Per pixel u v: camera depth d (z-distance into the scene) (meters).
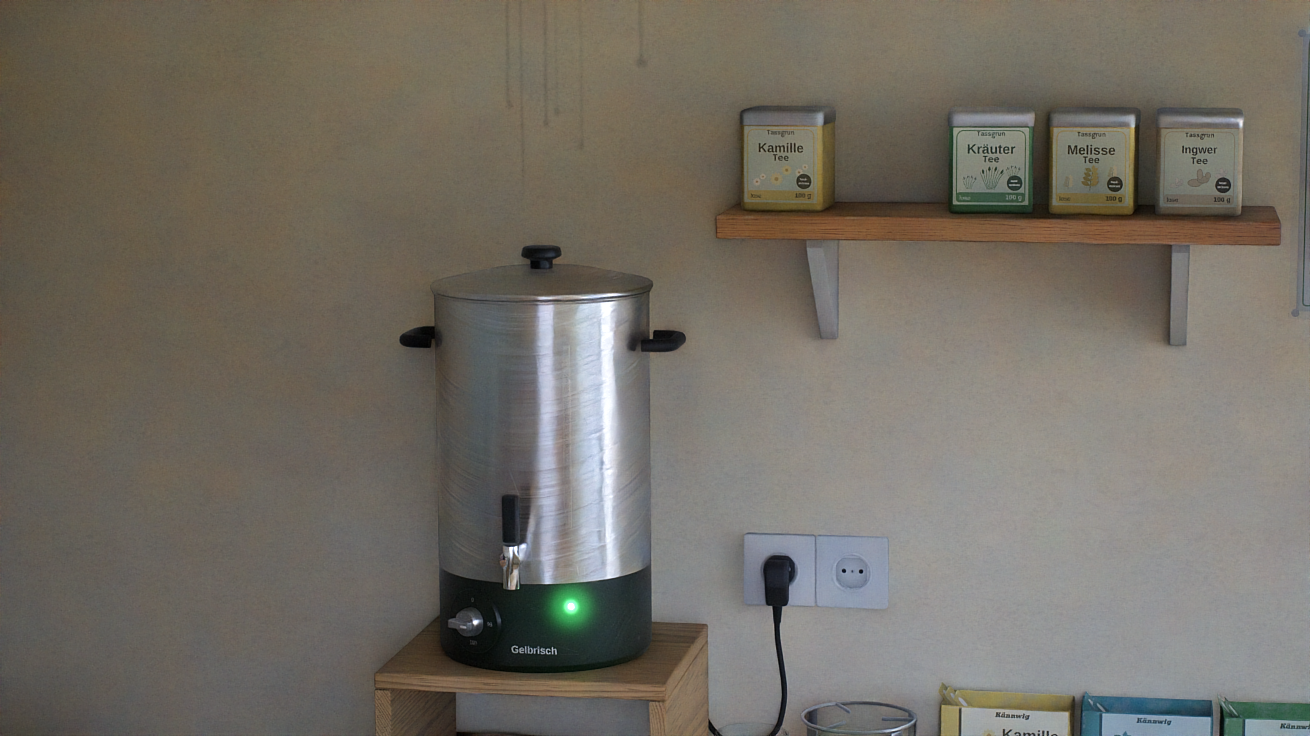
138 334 3.235
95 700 3.311
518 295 2.835
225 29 3.164
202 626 3.273
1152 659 3.076
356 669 3.246
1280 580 3.038
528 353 2.845
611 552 2.901
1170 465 3.042
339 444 3.210
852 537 3.108
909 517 3.103
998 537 3.088
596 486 2.881
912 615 3.118
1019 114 2.886
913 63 3.030
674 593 3.164
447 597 2.945
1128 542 3.062
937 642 3.117
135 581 3.280
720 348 3.114
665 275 3.113
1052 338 3.045
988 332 3.057
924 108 3.035
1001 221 2.858
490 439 2.869
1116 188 2.876
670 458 3.142
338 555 3.230
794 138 2.930
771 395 3.111
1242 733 2.959
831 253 3.007
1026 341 3.051
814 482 3.116
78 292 3.241
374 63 3.138
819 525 3.122
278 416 3.219
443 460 2.928
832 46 3.043
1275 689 3.056
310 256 3.184
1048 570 3.083
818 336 3.092
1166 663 3.074
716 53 3.067
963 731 3.017
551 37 3.098
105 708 3.311
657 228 3.107
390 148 3.149
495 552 2.885
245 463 3.234
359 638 3.240
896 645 3.126
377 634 3.235
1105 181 2.878
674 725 2.903
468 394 2.878
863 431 3.098
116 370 3.247
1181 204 2.868
